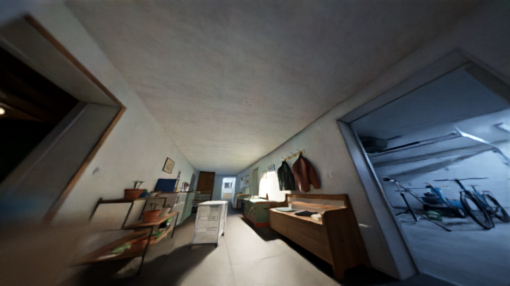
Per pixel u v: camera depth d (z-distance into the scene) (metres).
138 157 1.597
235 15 0.786
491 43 0.698
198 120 1.919
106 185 1.187
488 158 2.980
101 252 1.070
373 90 1.233
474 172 3.117
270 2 0.734
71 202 0.913
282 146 2.883
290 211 1.767
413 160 4.155
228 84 1.287
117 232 1.422
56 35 0.713
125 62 1.057
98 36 0.881
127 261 1.188
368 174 1.305
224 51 0.985
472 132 2.459
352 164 1.314
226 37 0.897
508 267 1.015
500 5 0.688
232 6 0.747
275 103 1.574
